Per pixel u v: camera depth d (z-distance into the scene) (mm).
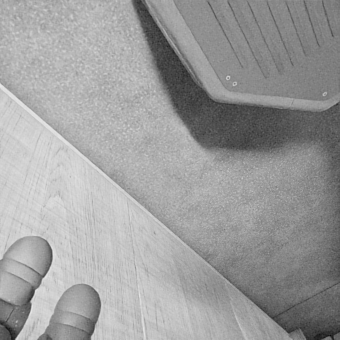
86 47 636
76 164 573
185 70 703
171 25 413
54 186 471
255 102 503
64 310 91
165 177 867
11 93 659
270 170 928
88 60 651
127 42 646
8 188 384
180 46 435
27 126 508
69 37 620
